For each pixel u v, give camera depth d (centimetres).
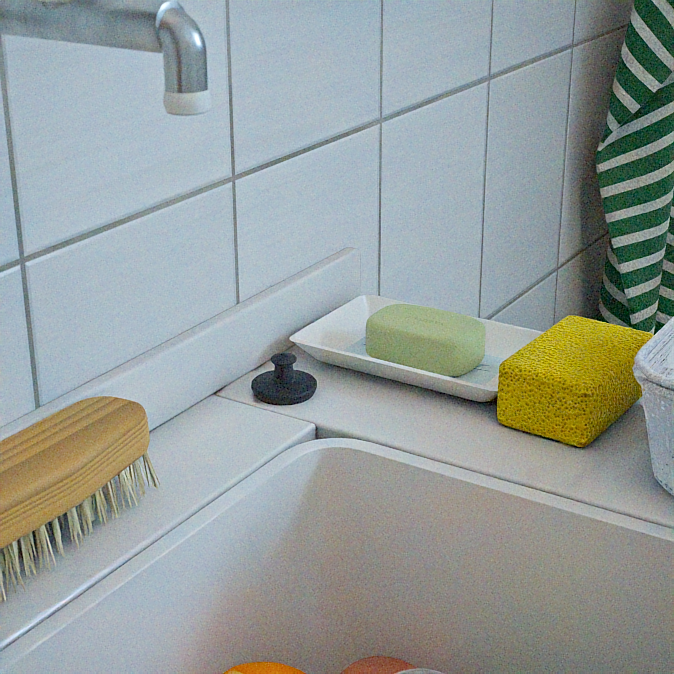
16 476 66.2
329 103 95.7
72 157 73.4
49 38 57.2
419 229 112.5
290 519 80.8
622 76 134.6
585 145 143.1
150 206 80.3
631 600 73.5
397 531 81.4
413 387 88.8
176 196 82.3
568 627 76.6
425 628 82.9
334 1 93.4
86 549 69.7
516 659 79.6
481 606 79.7
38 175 71.4
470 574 79.4
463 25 111.7
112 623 67.0
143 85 77.3
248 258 90.7
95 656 66.3
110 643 67.2
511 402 81.9
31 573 67.5
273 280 94.1
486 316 129.2
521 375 80.8
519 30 121.8
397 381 89.7
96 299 77.7
